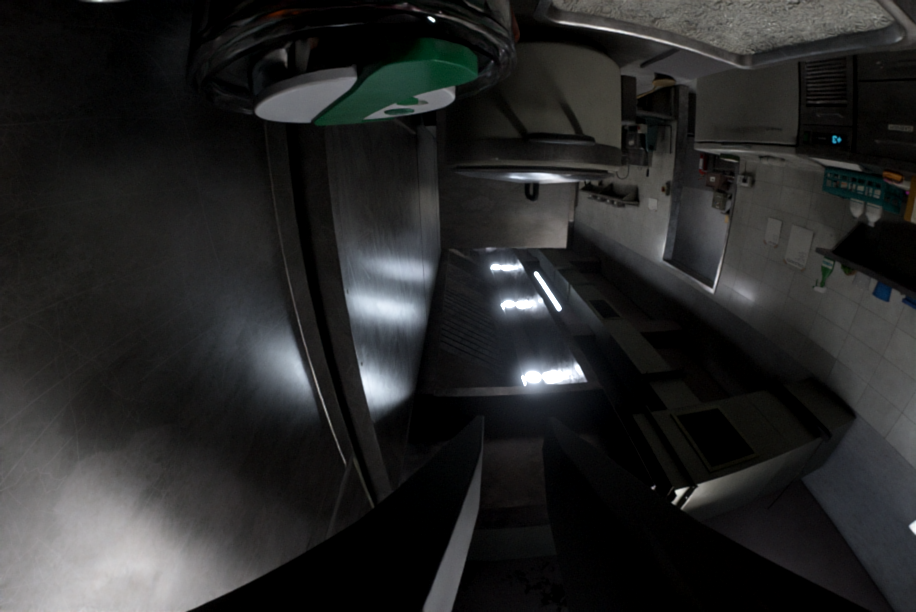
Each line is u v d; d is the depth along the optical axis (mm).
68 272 112
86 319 127
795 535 978
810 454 1035
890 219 748
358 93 163
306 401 460
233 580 214
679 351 2997
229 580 209
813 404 1182
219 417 262
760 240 1906
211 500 224
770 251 1807
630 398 2428
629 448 1089
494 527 945
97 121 115
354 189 561
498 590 1185
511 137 487
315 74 136
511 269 3673
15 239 71
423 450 1296
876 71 392
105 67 106
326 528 459
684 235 5708
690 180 5284
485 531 1047
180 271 222
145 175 172
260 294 353
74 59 79
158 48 147
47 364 93
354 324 560
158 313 196
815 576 694
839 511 886
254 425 320
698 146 1764
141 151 163
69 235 111
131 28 113
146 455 163
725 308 2379
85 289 126
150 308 187
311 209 457
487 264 4167
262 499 307
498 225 1399
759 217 1888
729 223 2251
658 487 994
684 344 3014
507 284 3893
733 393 2210
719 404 1377
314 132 409
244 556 245
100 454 121
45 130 77
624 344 2497
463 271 3376
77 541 79
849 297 1100
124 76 125
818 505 1064
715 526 1261
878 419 794
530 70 432
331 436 542
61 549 66
